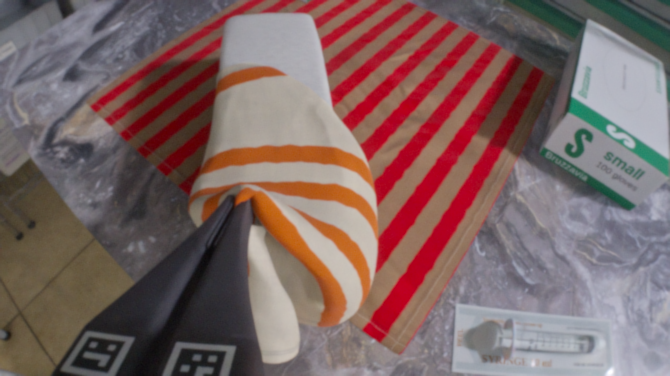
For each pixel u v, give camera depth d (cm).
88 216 30.7
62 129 35.8
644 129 32.3
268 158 23.8
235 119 25.5
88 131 35.7
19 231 108.9
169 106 37.8
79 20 46.8
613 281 30.1
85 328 8.6
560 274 30.4
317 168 23.6
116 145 35.0
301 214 19.2
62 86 39.3
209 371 7.7
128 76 40.1
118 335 8.5
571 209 34.1
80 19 46.9
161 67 41.1
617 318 28.2
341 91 40.2
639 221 33.9
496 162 36.4
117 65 41.3
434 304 28.6
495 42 47.8
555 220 33.4
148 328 8.9
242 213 15.6
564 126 33.4
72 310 97.5
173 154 34.6
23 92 38.7
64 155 34.0
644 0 51.9
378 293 28.9
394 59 43.7
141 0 49.3
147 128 36.2
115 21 46.4
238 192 17.2
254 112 25.7
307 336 26.9
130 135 35.6
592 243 32.2
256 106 25.9
